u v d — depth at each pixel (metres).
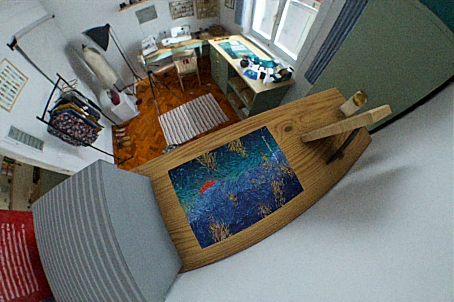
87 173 0.115
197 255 0.204
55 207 0.093
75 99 0.906
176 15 1.726
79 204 0.101
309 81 1.179
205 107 2.324
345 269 0.059
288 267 0.111
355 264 0.056
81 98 0.986
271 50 1.612
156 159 0.269
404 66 0.127
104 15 1.028
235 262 0.178
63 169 0.863
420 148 0.071
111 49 1.652
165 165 0.265
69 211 0.096
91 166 0.119
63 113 0.709
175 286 0.146
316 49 0.938
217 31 1.987
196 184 0.253
